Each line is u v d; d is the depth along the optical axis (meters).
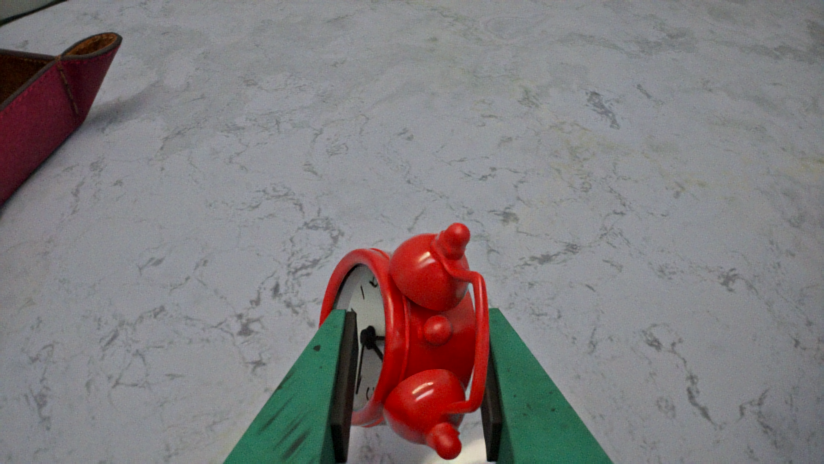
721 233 0.229
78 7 0.369
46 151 0.254
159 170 0.252
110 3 0.368
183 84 0.296
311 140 0.264
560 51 0.317
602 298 0.208
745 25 0.356
